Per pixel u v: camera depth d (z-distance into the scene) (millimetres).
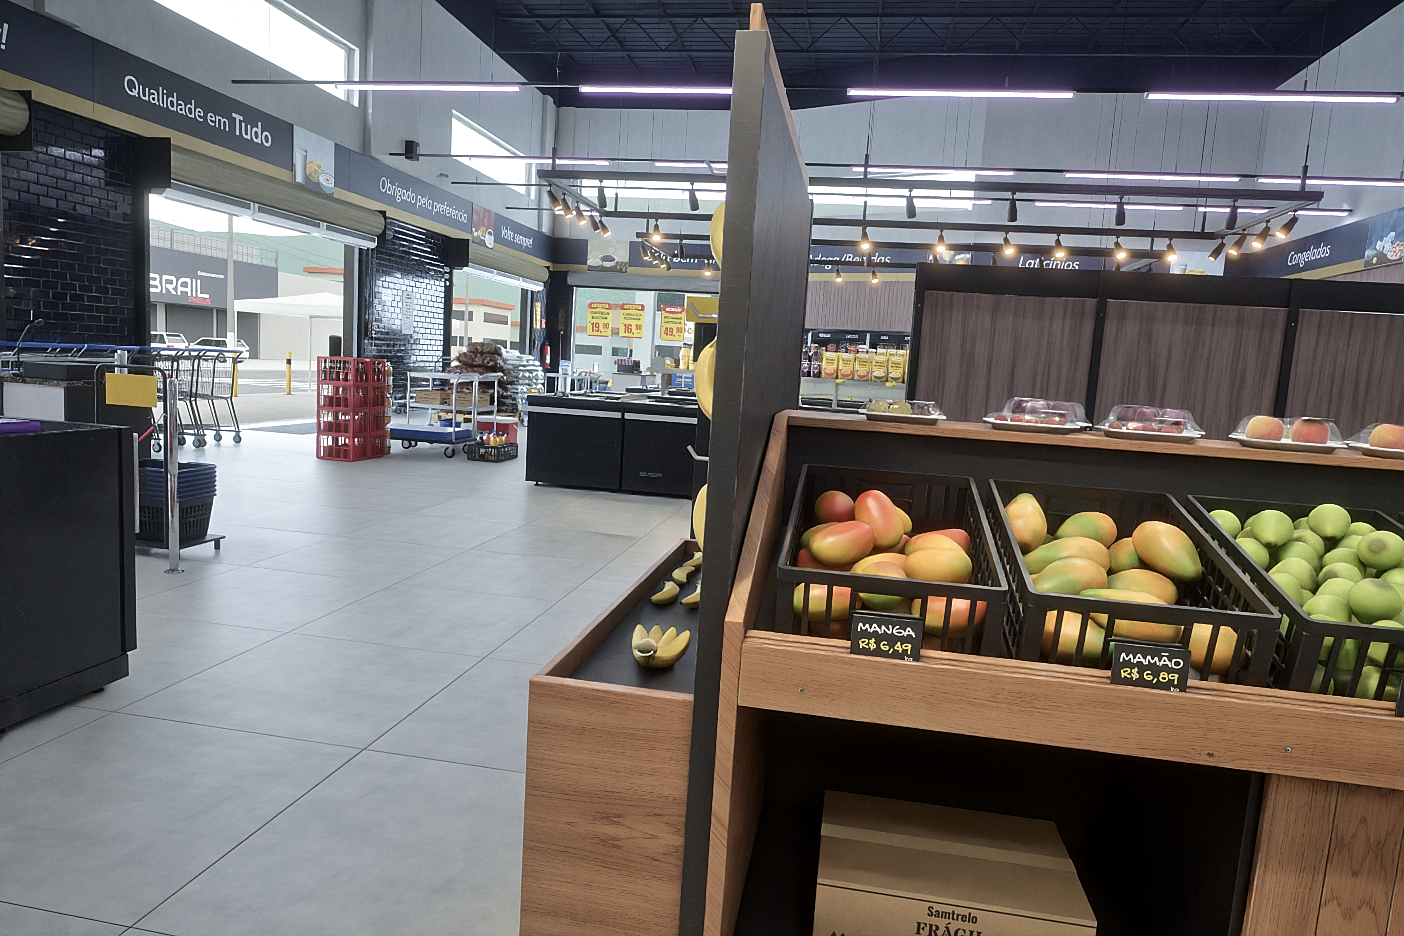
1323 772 1274
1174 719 1302
